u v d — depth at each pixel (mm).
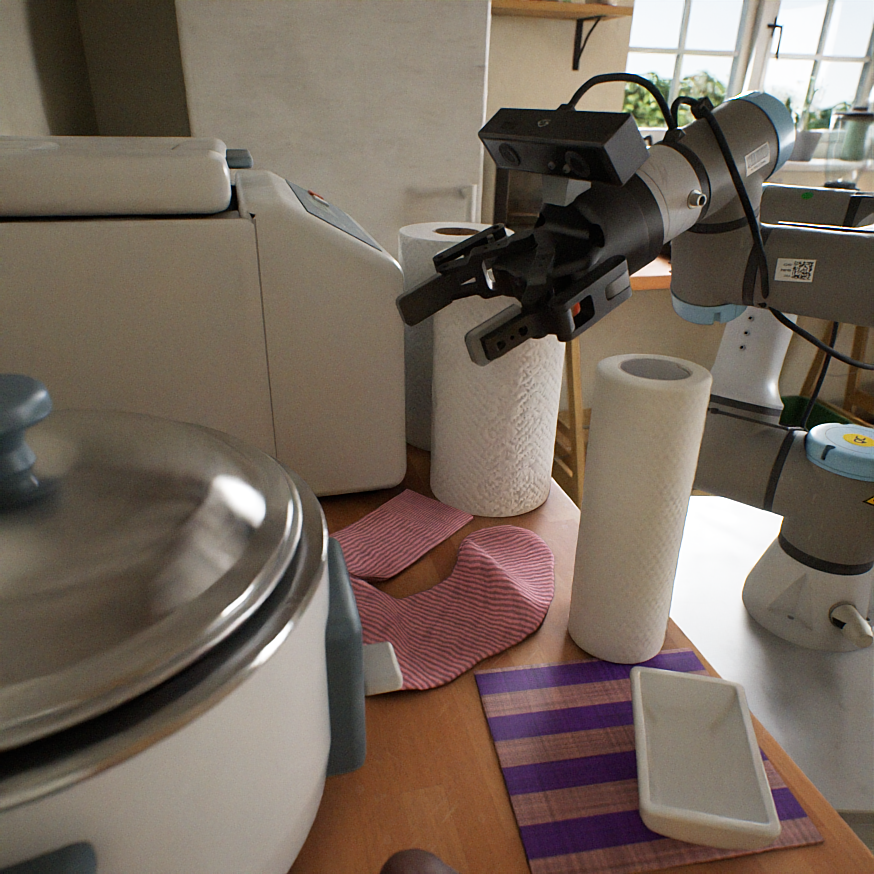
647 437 403
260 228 522
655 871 347
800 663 680
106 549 245
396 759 402
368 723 425
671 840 360
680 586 784
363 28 1331
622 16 1968
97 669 220
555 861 349
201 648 237
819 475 657
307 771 305
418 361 717
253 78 1319
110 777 213
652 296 2558
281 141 1378
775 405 701
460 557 527
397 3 1328
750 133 470
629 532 429
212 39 1275
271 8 1278
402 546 585
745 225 508
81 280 501
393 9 1330
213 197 503
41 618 222
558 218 459
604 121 381
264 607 271
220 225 510
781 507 689
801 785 393
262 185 607
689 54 2404
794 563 699
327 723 330
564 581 555
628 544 433
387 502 649
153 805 228
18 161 466
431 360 708
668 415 396
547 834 361
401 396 615
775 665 677
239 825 264
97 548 244
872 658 688
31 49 1294
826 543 670
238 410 574
